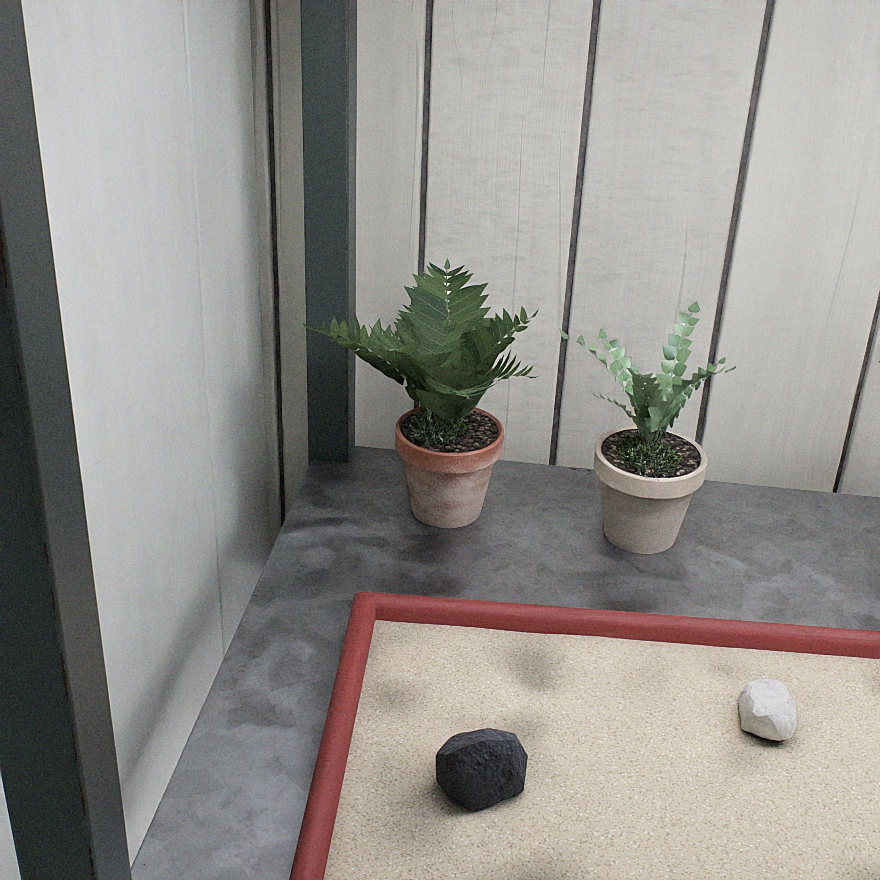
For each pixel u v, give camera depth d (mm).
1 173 257
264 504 807
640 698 527
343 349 694
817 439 745
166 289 568
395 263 725
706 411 748
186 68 570
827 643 554
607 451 649
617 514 650
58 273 446
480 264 720
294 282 740
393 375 633
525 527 677
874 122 650
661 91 658
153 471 575
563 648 555
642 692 530
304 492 700
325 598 612
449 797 470
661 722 513
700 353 729
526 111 672
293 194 712
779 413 740
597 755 495
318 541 657
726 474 765
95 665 340
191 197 592
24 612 311
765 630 556
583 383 749
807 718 520
